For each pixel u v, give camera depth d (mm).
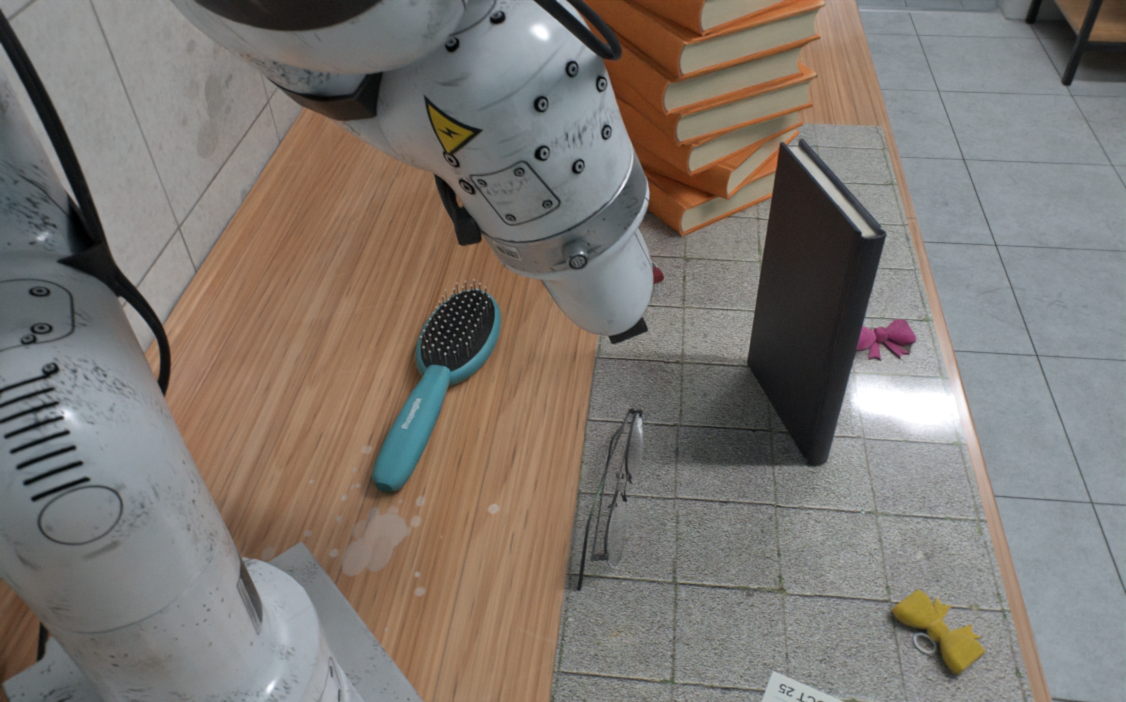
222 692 424
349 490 647
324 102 363
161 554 356
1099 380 1951
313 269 831
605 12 799
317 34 278
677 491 638
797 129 988
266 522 628
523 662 550
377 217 888
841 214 533
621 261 405
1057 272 2216
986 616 564
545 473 654
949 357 731
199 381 719
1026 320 2093
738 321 766
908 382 710
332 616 561
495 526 622
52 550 322
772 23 754
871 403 695
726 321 766
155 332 411
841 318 560
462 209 396
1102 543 1655
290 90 367
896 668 540
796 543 605
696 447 667
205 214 751
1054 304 2131
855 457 657
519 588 586
